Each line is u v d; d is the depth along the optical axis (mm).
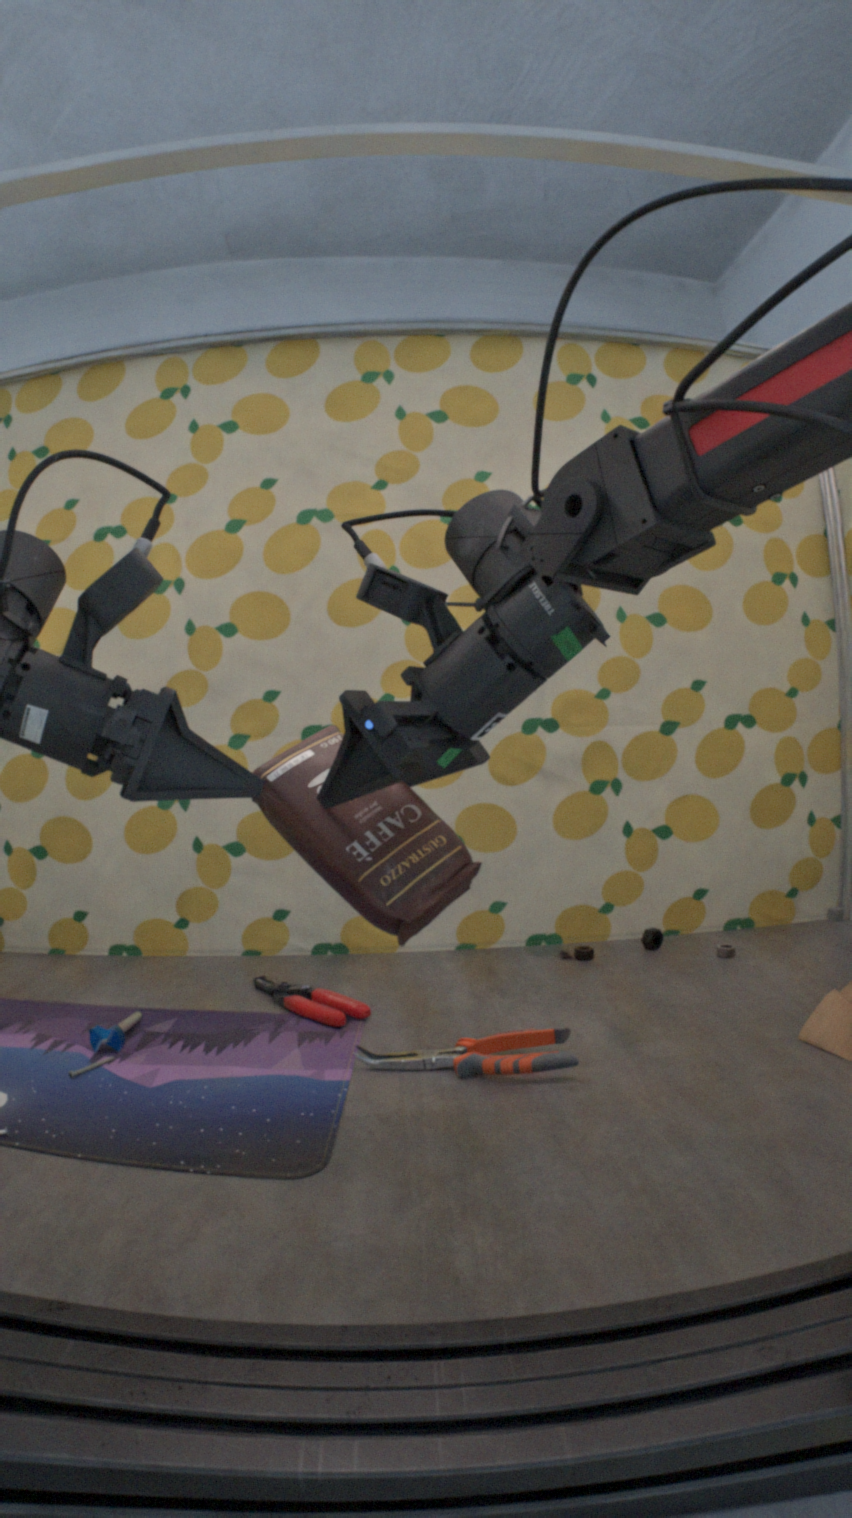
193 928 962
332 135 536
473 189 1393
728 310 1707
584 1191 409
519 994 787
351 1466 181
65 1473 175
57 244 1419
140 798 358
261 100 1068
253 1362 230
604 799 972
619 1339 243
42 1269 316
